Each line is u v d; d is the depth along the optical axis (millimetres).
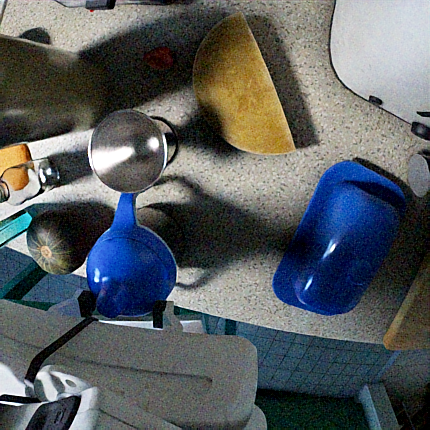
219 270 332
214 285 339
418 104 176
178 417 122
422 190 268
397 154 276
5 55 127
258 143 259
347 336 349
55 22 260
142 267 221
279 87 269
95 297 230
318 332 349
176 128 290
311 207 286
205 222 317
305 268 283
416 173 277
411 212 292
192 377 152
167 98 281
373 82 194
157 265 229
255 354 170
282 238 315
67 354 151
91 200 320
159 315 220
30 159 311
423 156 245
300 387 1549
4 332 153
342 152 282
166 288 237
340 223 253
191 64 269
